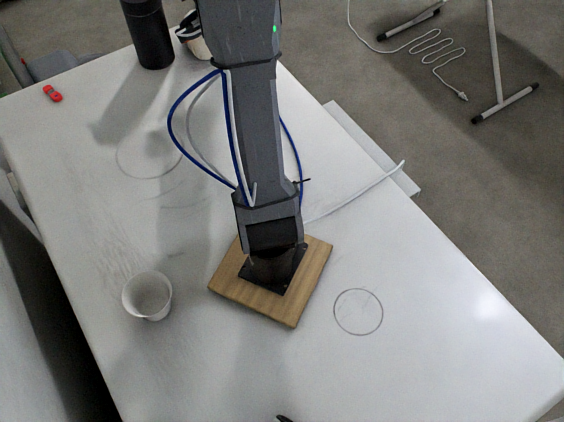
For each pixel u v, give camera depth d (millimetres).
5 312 704
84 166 861
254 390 656
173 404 648
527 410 637
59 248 775
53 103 944
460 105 2063
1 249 860
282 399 649
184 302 724
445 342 686
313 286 721
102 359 682
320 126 901
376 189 825
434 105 2066
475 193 1827
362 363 672
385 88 2123
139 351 687
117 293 733
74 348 982
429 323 701
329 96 2104
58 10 2450
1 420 511
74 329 1075
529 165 1892
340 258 758
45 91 950
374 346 685
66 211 812
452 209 1792
